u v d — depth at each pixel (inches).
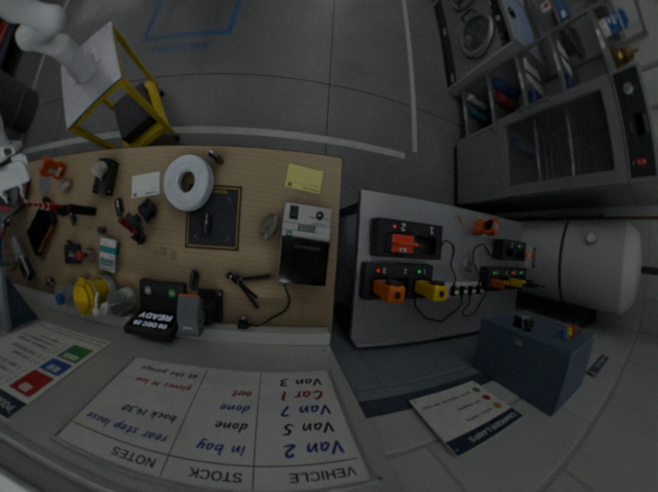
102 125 49.29
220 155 28.15
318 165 30.88
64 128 44.71
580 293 30.14
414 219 34.24
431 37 71.22
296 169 30.22
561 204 41.93
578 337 14.90
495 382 21.12
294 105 62.37
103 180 22.62
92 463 6.30
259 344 28.15
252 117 60.16
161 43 51.54
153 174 26.16
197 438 11.62
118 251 25.29
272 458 11.45
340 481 10.12
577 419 10.60
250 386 18.79
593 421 9.32
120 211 24.77
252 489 8.96
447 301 36.46
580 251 29.93
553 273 37.14
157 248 26.92
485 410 16.11
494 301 39.40
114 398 11.94
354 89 65.74
